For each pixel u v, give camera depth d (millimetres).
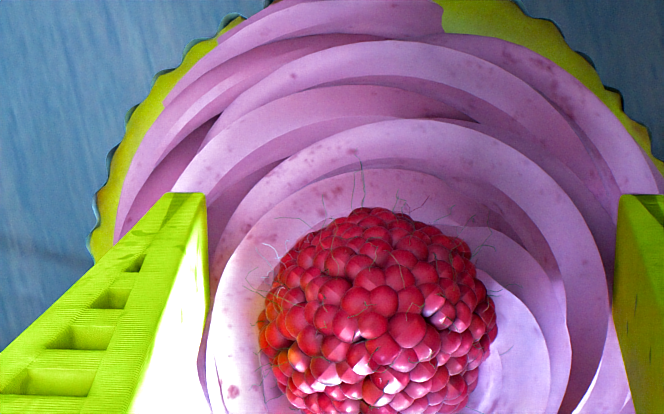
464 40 167
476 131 154
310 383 140
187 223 152
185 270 146
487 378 145
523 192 153
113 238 188
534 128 162
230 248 162
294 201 154
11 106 355
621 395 158
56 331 130
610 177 162
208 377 167
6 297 360
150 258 144
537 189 153
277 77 169
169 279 139
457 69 162
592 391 158
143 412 123
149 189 179
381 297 134
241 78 177
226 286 157
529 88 160
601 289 153
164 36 347
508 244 148
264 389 154
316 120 164
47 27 351
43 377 125
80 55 351
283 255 156
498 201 152
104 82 350
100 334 131
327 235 143
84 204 354
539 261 152
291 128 165
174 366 140
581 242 153
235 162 167
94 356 126
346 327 134
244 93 171
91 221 354
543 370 145
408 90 161
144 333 129
